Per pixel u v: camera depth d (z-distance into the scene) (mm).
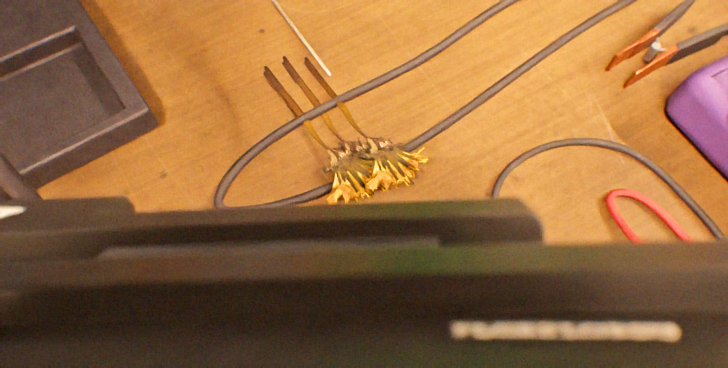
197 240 71
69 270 58
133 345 50
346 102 304
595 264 52
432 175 286
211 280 53
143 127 286
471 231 68
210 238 71
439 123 293
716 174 286
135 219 74
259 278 53
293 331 51
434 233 68
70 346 51
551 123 298
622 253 54
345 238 69
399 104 303
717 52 316
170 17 327
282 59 315
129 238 71
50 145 282
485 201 73
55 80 298
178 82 309
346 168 279
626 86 304
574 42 320
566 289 51
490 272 51
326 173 286
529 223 67
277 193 282
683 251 54
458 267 53
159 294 54
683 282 50
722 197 281
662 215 274
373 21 326
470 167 288
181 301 54
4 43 293
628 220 276
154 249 70
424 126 298
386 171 276
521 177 286
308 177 286
